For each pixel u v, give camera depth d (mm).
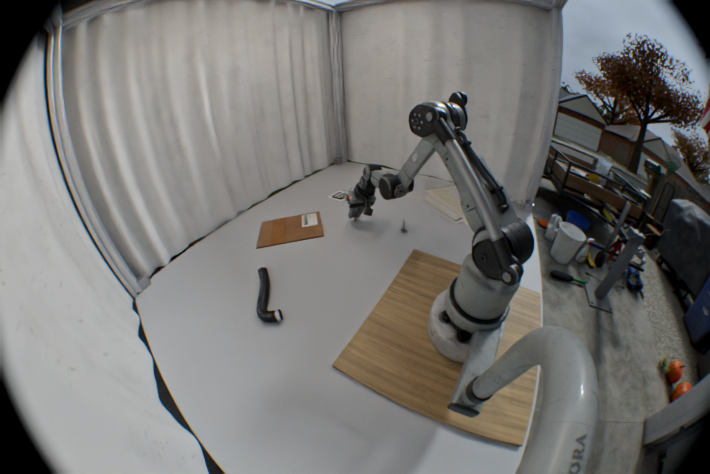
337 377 326
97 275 244
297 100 833
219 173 645
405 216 719
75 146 180
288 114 825
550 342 77
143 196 437
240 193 762
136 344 265
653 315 747
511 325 367
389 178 446
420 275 496
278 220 717
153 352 309
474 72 646
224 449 199
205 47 406
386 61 797
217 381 296
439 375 311
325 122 1020
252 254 585
